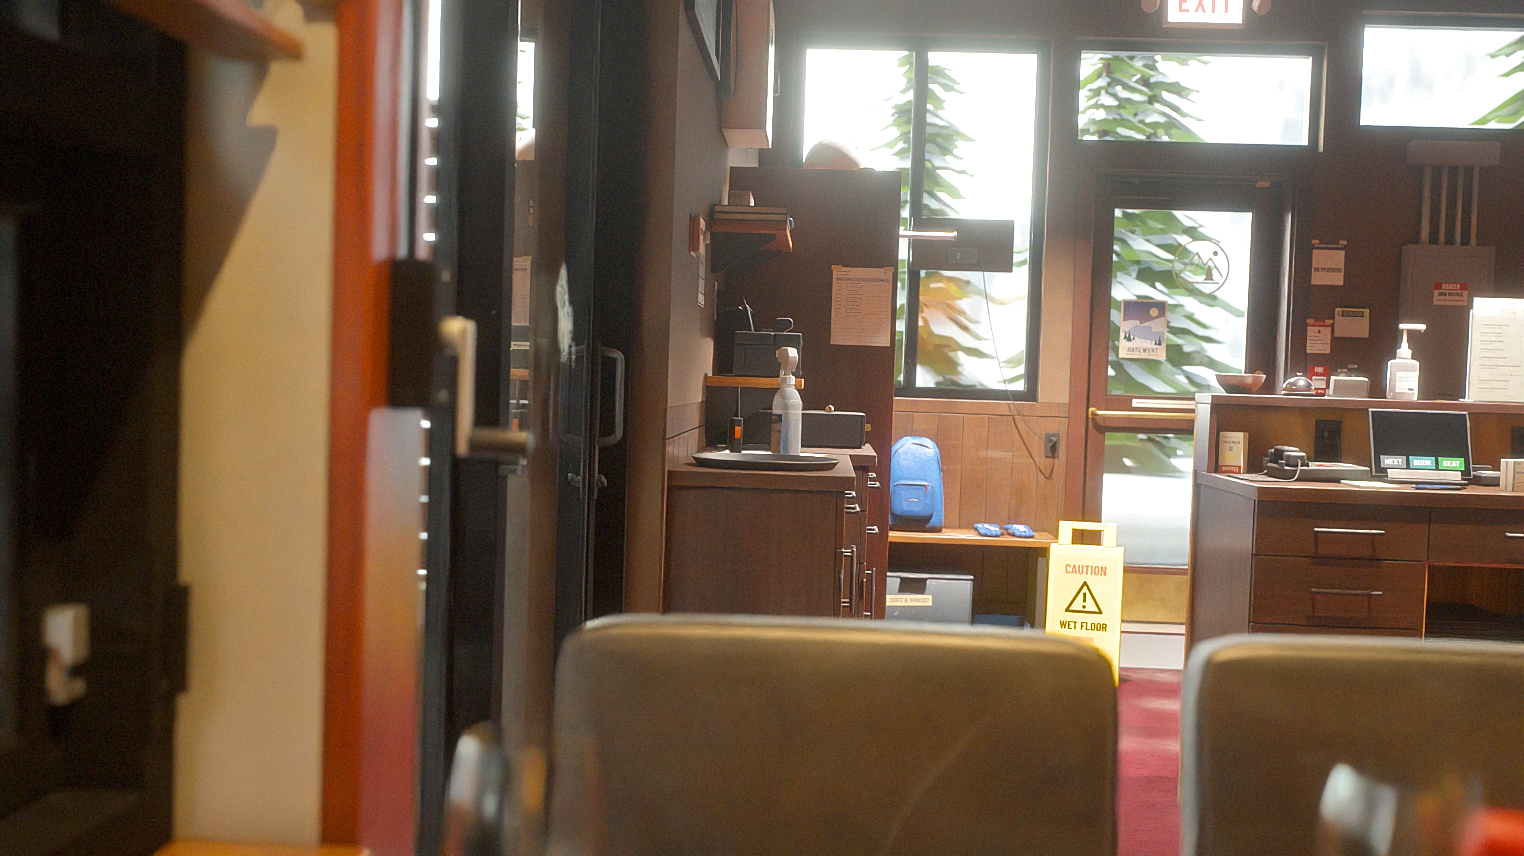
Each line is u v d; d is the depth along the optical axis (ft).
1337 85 22.470
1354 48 22.438
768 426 15.111
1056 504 22.917
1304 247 22.533
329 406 3.675
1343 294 22.587
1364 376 22.621
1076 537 22.852
